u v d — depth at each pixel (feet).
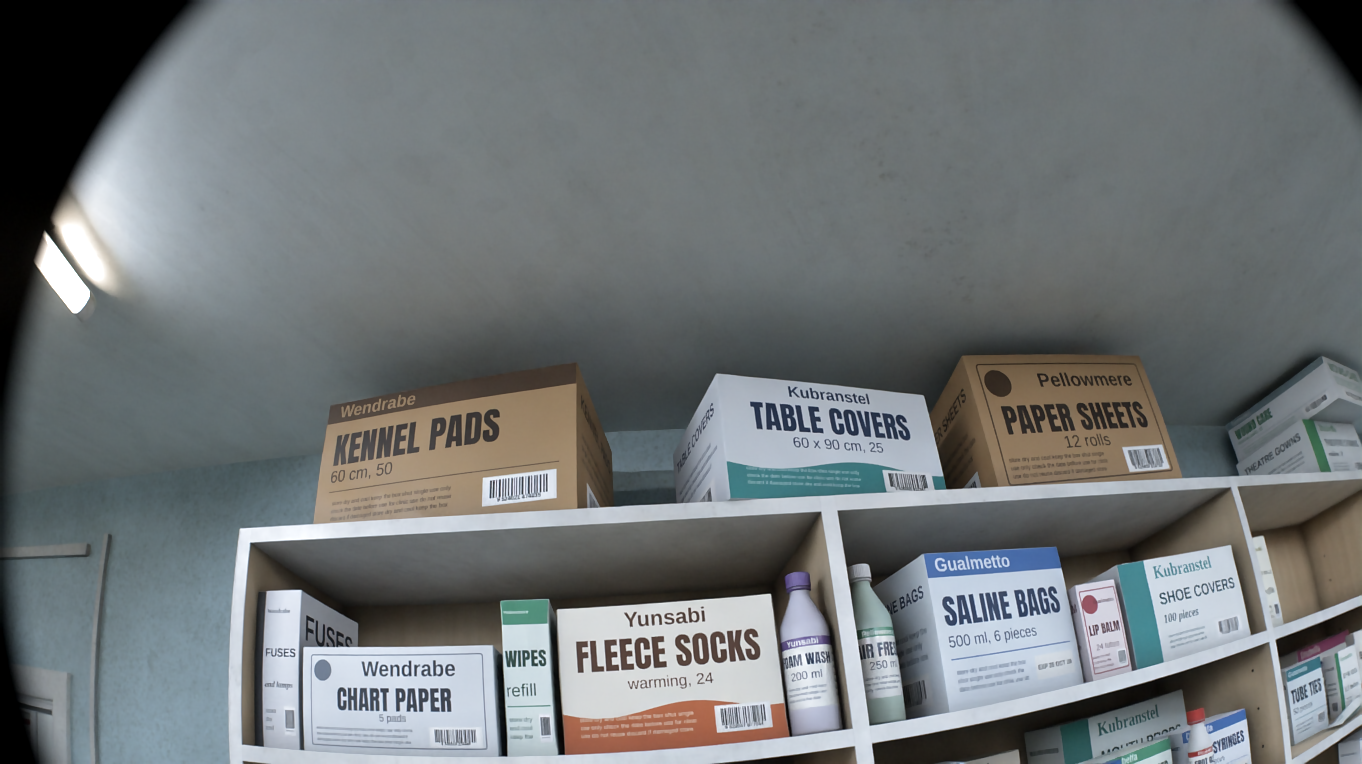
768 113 1.832
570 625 2.354
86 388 2.176
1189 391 3.829
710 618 2.419
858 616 2.501
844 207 2.263
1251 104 1.589
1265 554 2.909
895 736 2.235
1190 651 2.612
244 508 3.175
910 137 1.949
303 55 1.242
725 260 2.485
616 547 2.633
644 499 3.549
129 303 1.830
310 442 3.236
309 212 1.814
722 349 3.057
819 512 2.518
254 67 1.199
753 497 2.485
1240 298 2.804
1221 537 2.987
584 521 2.368
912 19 1.497
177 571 2.955
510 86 1.587
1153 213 2.256
